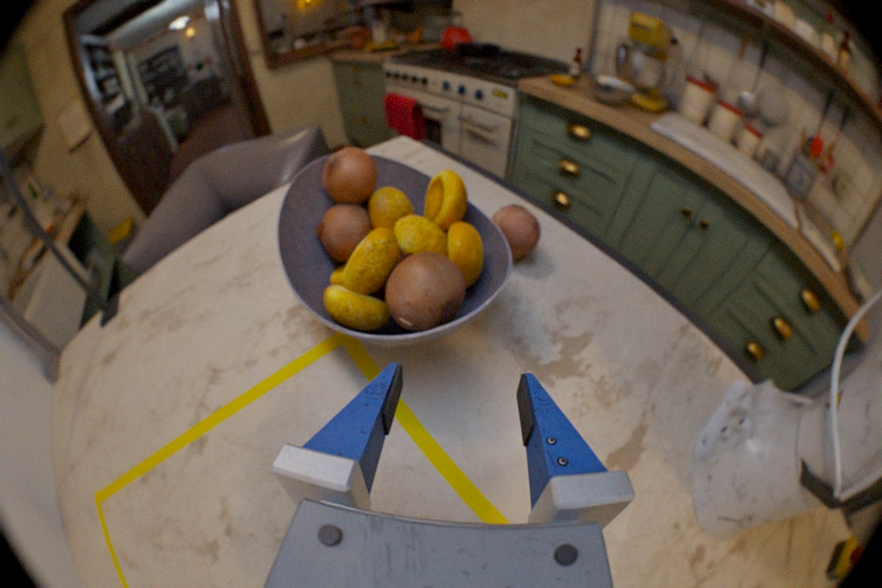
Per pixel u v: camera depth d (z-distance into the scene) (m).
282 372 0.321
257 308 0.380
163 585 0.126
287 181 0.774
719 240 0.614
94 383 0.281
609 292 0.380
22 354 0.172
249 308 0.380
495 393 0.304
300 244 0.348
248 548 0.191
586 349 0.329
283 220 0.324
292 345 0.344
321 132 1.086
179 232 0.850
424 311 0.240
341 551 0.053
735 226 0.551
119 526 0.153
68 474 0.161
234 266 0.435
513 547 0.055
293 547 0.051
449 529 0.061
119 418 0.255
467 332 0.351
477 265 0.293
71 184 0.844
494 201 0.510
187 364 0.322
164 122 2.816
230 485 0.233
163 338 0.346
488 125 1.081
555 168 0.989
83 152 0.825
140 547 0.148
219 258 0.450
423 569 0.051
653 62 0.610
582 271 0.405
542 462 0.088
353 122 2.072
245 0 1.028
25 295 0.372
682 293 0.806
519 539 0.057
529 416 0.109
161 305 0.387
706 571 0.136
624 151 0.743
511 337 0.345
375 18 1.680
